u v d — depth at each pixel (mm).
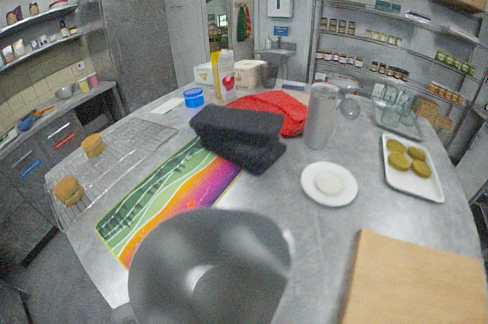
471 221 257
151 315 104
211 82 785
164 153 450
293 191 357
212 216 170
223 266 244
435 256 205
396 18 1250
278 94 721
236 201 340
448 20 933
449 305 139
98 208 309
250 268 229
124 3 941
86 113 1506
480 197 893
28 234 736
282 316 192
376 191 350
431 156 442
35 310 490
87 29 1037
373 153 448
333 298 206
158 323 103
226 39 3653
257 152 350
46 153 867
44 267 772
